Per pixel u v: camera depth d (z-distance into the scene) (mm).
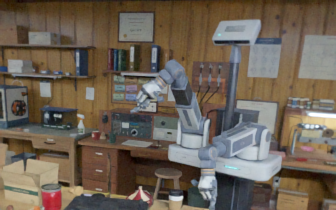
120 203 1129
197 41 3487
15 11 4018
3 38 3875
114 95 3892
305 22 3161
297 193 3172
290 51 3257
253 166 1588
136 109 1408
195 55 3528
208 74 3521
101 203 1122
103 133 3559
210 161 1358
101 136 3553
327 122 3315
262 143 1590
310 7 3117
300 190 3263
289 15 3184
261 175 1584
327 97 3264
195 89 3599
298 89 3319
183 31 3504
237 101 3498
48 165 1598
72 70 3985
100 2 3685
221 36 1671
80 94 4031
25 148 4464
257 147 1618
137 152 3266
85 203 1116
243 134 1512
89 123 4092
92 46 3840
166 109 3508
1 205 1461
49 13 3893
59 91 4105
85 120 4098
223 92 3518
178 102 1558
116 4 3640
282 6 3182
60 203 1438
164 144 3423
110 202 1134
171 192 1419
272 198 3466
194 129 1807
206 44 3473
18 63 3905
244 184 1902
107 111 3749
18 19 4028
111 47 3775
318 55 3192
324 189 3479
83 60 3758
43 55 4048
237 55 1699
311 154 3074
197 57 3527
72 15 3817
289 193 3167
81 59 3711
